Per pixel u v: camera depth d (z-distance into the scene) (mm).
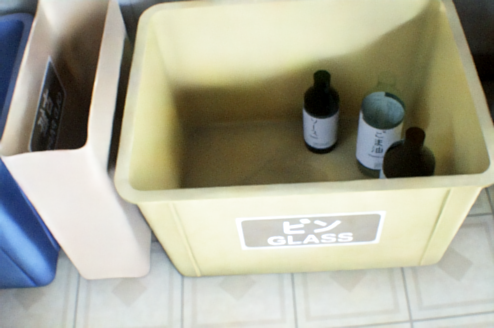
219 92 937
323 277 834
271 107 964
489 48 957
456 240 849
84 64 875
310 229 722
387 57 879
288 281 835
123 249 782
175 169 892
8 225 704
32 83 717
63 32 821
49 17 788
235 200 660
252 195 632
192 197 636
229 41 856
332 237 741
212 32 842
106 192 677
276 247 763
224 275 847
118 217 722
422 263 812
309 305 812
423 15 816
